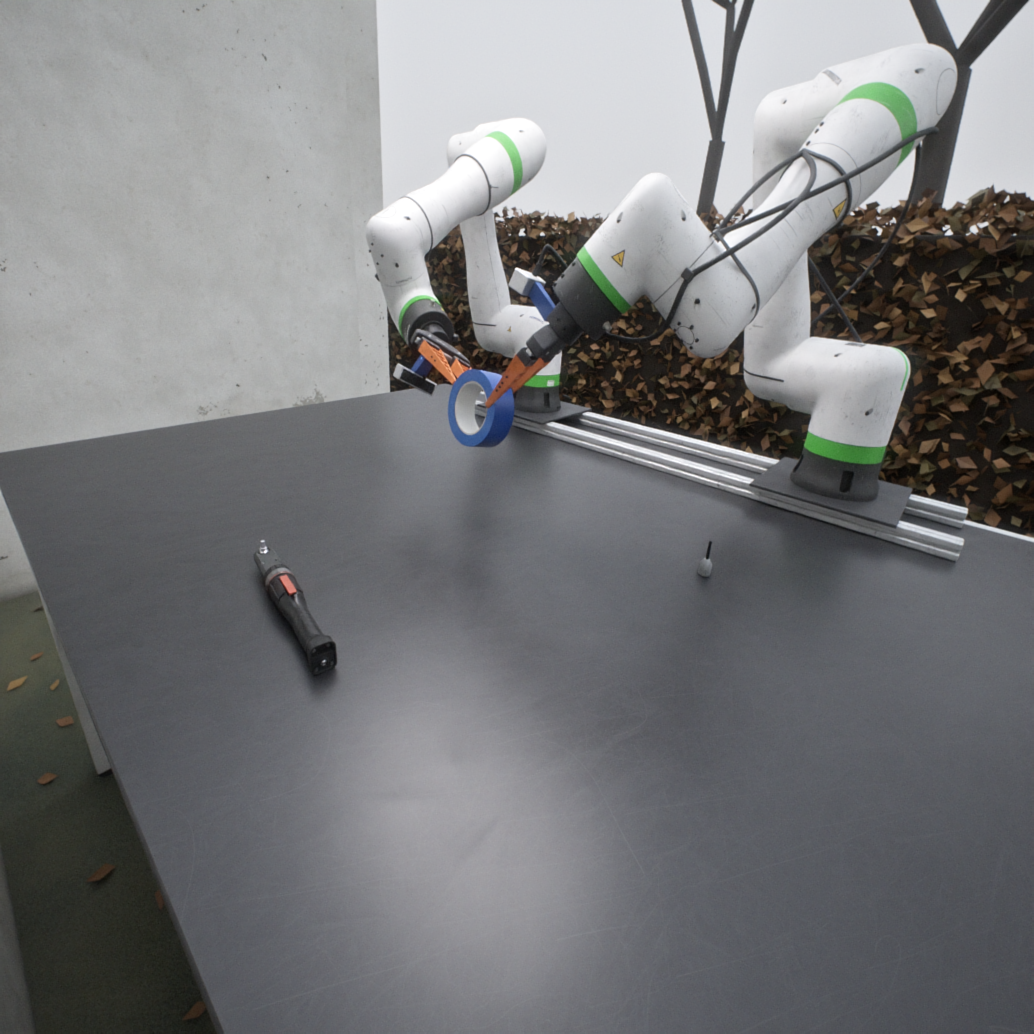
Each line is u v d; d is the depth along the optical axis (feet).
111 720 1.586
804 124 2.715
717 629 2.158
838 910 1.205
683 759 1.564
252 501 3.055
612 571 2.540
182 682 1.741
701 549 2.796
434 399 5.638
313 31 7.535
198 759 1.479
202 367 7.615
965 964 1.121
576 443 4.381
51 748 4.715
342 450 3.962
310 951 1.082
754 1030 1.004
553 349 2.543
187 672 1.784
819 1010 1.037
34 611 6.461
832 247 8.225
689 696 1.802
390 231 3.231
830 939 1.151
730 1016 1.021
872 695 1.853
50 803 4.250
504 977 1.059
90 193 6.195
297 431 4.340
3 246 5.772
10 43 5.420
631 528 2.986
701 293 2.184
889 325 7.852
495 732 1.619
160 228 6.796
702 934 1.147
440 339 3.320
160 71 6.378
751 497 3.482
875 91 2.303
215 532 2.692
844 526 3.140
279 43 7.253
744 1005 1.038
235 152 7.204
